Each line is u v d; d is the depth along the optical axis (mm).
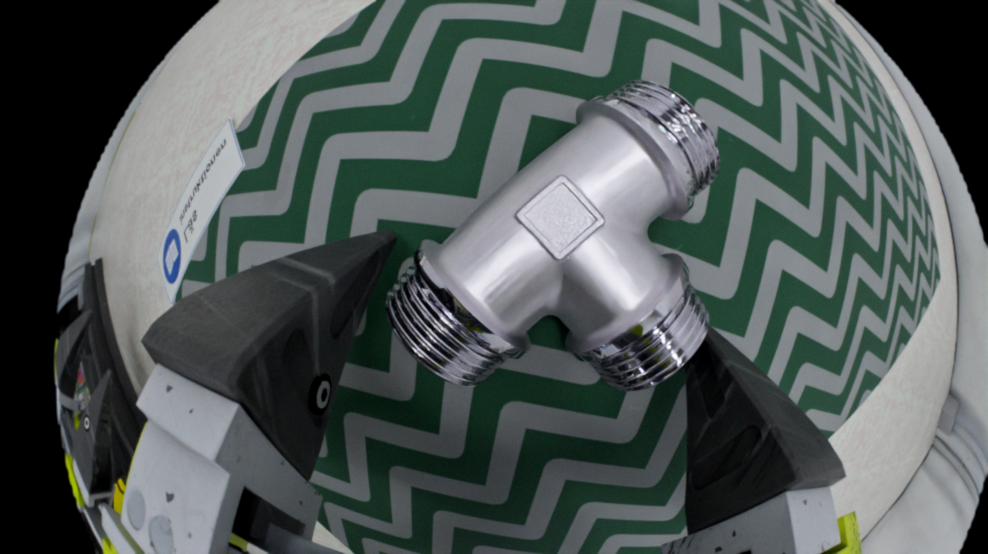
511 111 75
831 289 90
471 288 61
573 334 77
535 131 77
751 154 75
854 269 85
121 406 94
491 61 68
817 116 62
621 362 67
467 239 61
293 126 70
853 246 82
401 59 65
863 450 127
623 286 61
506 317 65
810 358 100
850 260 84
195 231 79
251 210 81
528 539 131
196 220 78
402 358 101
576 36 63
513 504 123
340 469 119
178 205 72
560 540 131
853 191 72
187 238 80
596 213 56
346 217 85
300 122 70
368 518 130
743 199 81
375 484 121
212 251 84
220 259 86
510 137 78
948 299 80
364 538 136
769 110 66
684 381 104
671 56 63
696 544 57
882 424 121
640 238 62
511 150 79
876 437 124
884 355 99
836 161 69
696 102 70
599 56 66
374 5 52
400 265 91
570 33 63
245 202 79
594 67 68
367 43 60
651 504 124
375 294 94
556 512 124
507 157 80
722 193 81
